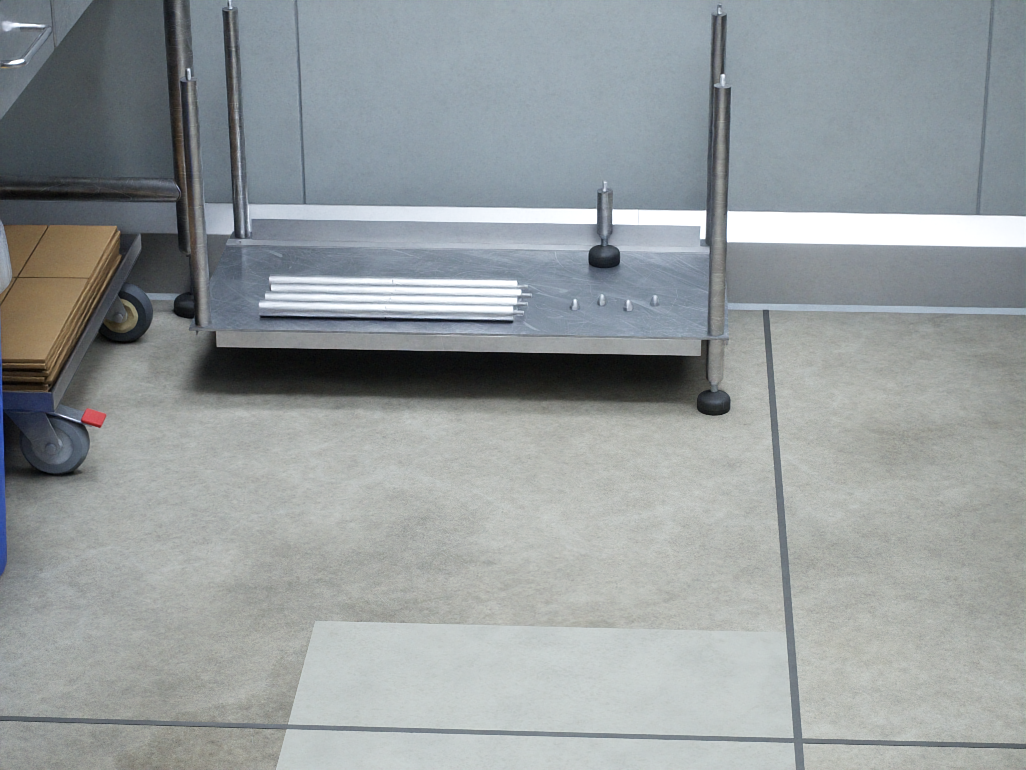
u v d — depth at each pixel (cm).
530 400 378.5
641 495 349.8
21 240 389.2
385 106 405.2
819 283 408.0
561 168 407.8
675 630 315.8
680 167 406.4
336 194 412.0
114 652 311.9
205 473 356.9
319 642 313.7
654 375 386.5
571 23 397.5
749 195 407.7
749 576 328.5
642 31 397.3
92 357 394.2
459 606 321.8
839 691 302.3
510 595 324.3
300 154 409.6
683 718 297.1
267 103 406.2
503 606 321.8
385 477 355.4
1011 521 341.9
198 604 322.7
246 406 377.3
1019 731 293.9
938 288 407.0
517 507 346.8
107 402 378.9
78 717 298.2
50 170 413.4
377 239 403.5
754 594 324.1
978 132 400.8
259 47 402.3
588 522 342.6
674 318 375.2
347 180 410.9
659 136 404.4
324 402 378.4
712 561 332.2
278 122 407.4
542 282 388.4
